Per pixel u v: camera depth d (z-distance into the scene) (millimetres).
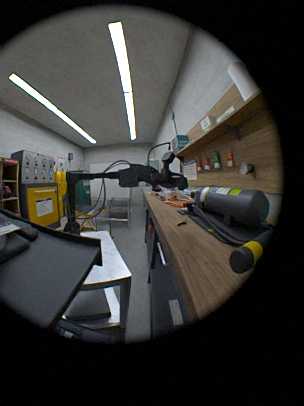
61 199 3103
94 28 490
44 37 452
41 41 489
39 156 1923
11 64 600
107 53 859
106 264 400
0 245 59
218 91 496
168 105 1851
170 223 467
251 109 220
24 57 603
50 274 65
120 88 1555
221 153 647
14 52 457
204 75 572
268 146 194
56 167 3197
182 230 372
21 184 1480
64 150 3616
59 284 56
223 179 637
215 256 166
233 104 386
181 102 1263
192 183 1234
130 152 4598
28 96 1359
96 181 2486
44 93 1420
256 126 252
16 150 1777
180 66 905
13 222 132
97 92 1640
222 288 69
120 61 959
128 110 2170
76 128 2939
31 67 807
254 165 315
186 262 189
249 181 359
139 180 372
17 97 1271
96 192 2472
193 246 248
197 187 1127
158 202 971
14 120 1611
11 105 1404
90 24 433
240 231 190
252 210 155
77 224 519
